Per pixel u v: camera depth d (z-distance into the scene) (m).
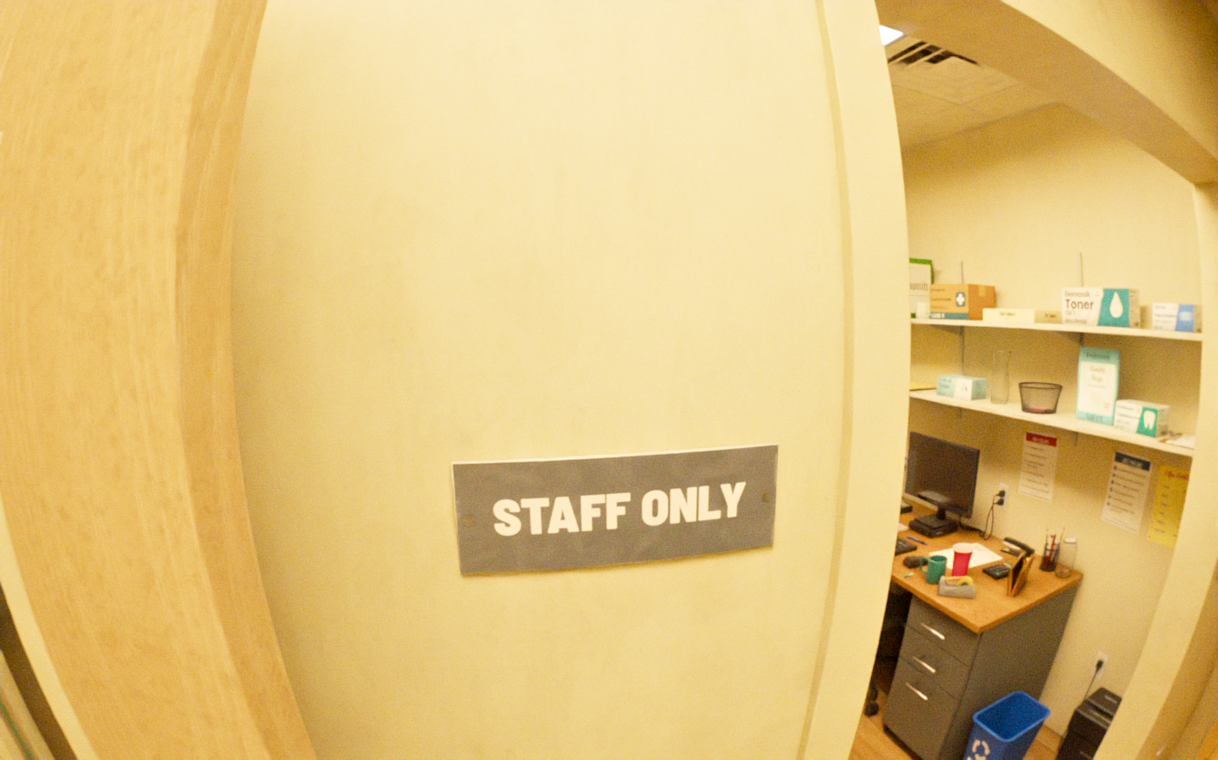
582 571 0.363
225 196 0.190
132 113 0.150
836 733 0.405
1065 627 1.693
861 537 0.388
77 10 0.138
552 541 0.354
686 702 0.386
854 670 0.400
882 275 0.375
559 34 0.334
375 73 0.315
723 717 0.394
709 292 0.364
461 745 0.357
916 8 0.459
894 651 2.633
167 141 0.154
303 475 0.326
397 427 0.335
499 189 0.336
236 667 0.172
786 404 0.380
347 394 0.328
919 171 2.729
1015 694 1.544
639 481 0.362
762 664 0.395
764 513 0.380
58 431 0.156
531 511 0.351
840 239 0.380
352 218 0.321
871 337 0.376
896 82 1.898
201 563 0.167
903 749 1.823
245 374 0.314
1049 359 1.954
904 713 1.847
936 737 1.618
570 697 0.369
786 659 0.399
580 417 0.355
